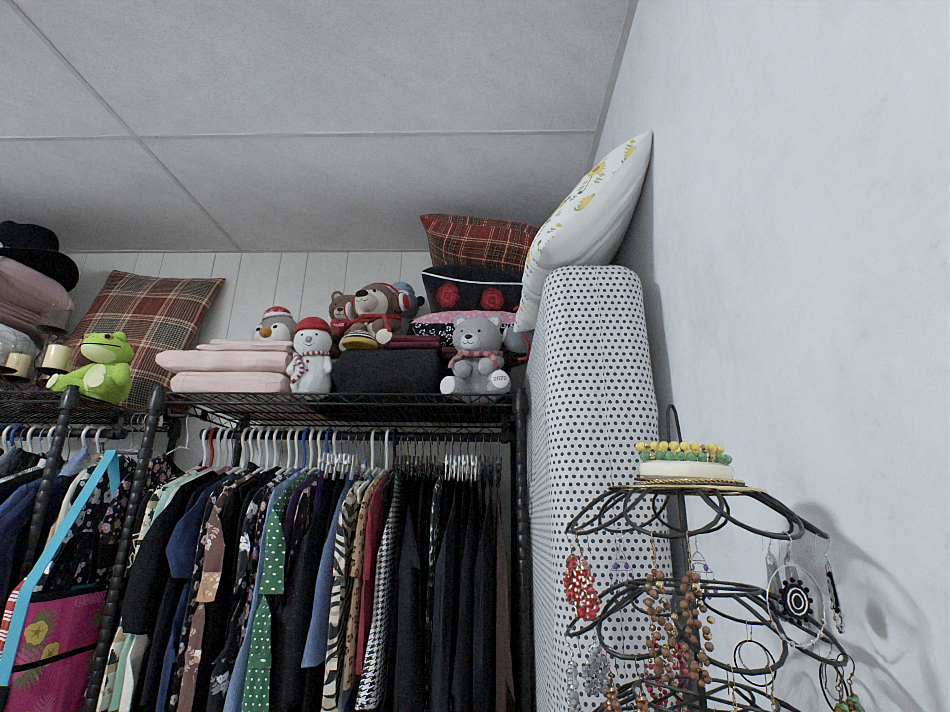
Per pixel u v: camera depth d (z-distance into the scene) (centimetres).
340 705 101.5
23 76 116.3
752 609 33.8
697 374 68.6
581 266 84.1
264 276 188.7
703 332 66.7
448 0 98.1
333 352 157.0
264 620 101.8
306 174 148.5
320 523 115.3
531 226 148.9
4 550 106.2
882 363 35.7
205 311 176.4
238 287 187.6
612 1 97.8
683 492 42.3
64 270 163.1
